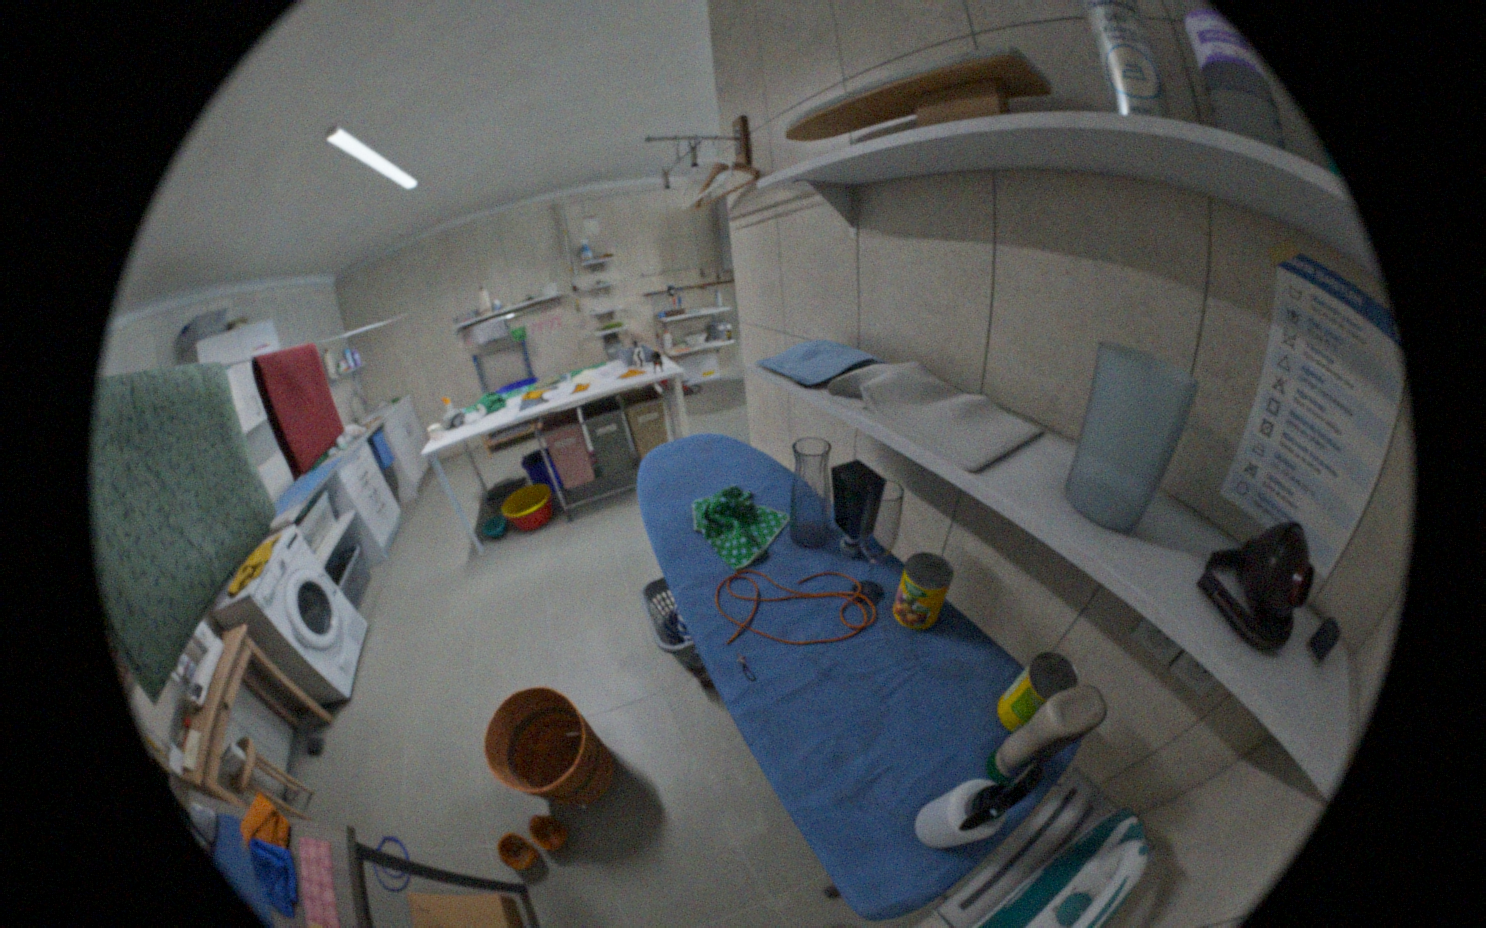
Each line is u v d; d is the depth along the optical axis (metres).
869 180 0.514
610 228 3.316
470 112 0.886
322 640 0.986
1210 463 0.212
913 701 0.433
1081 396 0.367
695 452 1.091
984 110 0.237
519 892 0.541
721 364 4.702
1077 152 0.184
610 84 1.119
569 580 1.894
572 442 2.170
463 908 0.389
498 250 2.871
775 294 0.968
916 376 0.516
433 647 1.444
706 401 3.984
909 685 0.455
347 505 1.735
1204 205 0.113
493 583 1.874
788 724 0.431
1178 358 0.224
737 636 0.563
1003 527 0.553
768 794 0.969
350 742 0.829
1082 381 0.359
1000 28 0.167
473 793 0.856
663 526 0.810
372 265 2.161
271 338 0.980
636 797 0.959
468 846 0.655
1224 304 0.145
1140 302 0.246
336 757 0.719
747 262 1.037
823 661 0.511
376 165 0.800
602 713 1.247
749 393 1.344
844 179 0.517
